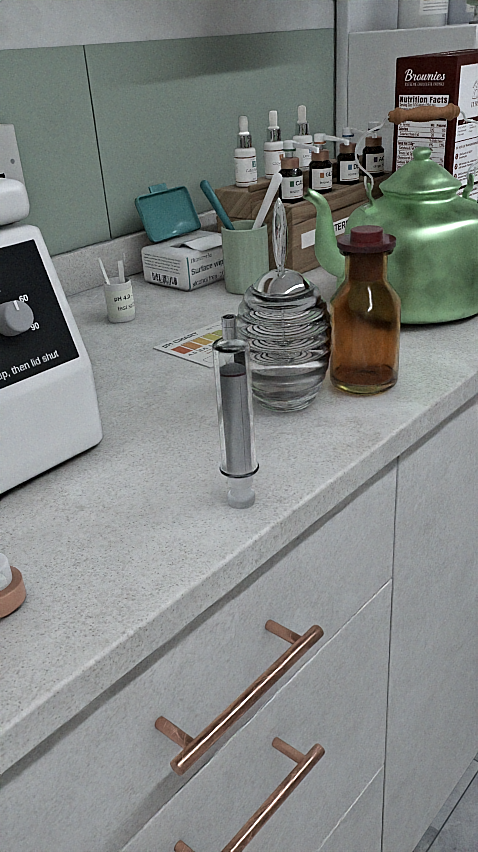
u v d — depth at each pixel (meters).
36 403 0.604
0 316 0.567
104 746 0.509
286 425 0.700
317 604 0.693
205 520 0.570
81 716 0.483
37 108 0.997
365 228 0.697
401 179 0.882
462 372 0.782
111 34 1.058
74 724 0.480
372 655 0.825
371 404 0.728
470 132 1.085
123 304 0.972
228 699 0.617
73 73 1.024
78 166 1.069
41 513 0.592
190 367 0.837
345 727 0.821
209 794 0.634
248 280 1.047
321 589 0.691
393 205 0.887
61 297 0.621
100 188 1.107
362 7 1.419
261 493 0.599
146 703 0.532
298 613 0.669
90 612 0.485
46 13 0.977
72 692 0.440
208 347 0.882
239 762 0.659
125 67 1.085
